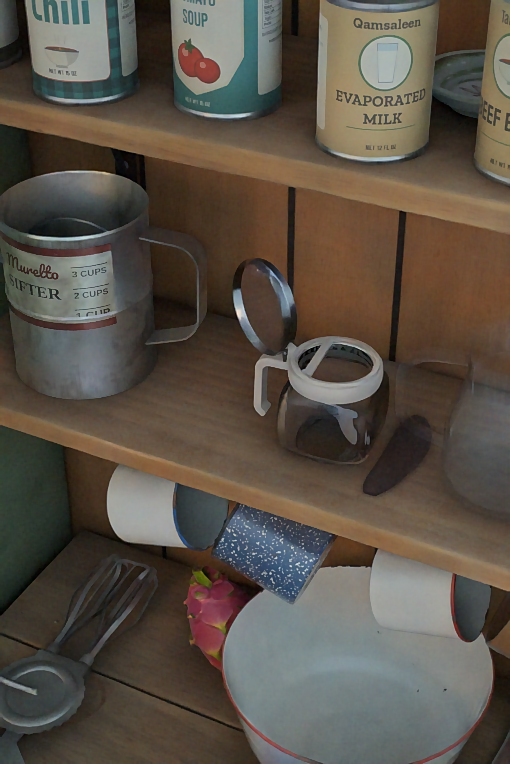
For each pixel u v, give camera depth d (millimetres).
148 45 952
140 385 1061
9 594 1343
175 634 1282
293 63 920
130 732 1177
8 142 1132
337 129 768
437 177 756
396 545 907
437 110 845
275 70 828
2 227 982
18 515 1317
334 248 1070
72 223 1084
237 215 1099
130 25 843
